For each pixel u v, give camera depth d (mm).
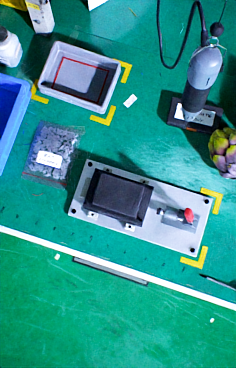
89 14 1397
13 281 2041
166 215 1243
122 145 1320
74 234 1274
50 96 1349
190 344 1985
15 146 1322
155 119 1333
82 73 1353
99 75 1351
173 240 1256
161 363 1972
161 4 1401
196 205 1273
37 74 1362
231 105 1338
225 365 1968
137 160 1311
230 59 1366
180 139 1321
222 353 1977
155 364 1971
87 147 1320
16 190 1299
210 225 1275
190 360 1973
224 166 1238
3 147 1244
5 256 2062
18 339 1996
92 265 2049
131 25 1389
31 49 1377
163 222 1263
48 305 2021
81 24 1392
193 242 1255
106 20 1393
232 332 1992
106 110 1340
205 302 2016
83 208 1275
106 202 1222
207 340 1987
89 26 1390
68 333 1998
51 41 1381
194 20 1390
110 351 1983
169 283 1247
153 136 1324
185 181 1298
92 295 2026
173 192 1281
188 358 1975
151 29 1386
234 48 1372
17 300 2026
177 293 2024
